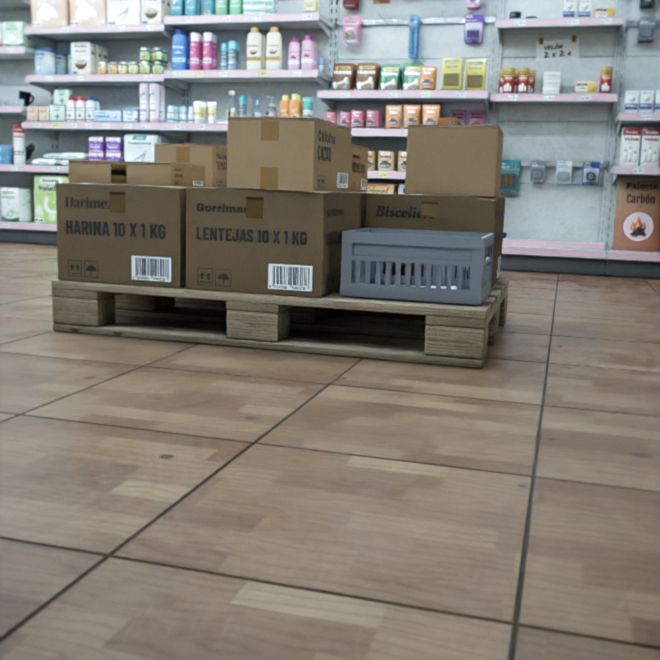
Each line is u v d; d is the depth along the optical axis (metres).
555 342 2.392
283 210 2.079
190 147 2.620
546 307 3.153
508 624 0.807
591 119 4.743
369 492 1.145
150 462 1.239
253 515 1.051
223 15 4.925
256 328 2.131
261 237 2.105
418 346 2.256
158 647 0.743
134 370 1.850
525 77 4.613
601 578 0.908
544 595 0.864
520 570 0.925
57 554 0.923
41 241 5.479
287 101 4.920
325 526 1.024
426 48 4.927
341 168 2.266
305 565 0.916
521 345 2.324
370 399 1.661
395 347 2.111
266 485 1.159
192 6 4.992
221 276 2.152
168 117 5.090
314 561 0.926
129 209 2.196
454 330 1.989
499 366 2.026
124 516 1.034
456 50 4.881
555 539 1.007
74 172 2.280
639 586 0.892
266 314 2.118
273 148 2.056
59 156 5.484
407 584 0.879
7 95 5.758
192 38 5.023
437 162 2.363
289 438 1.382
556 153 4.823
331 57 5.091
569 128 4.783
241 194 2.102
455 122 4.848
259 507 1.078
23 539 0.958
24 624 0.775
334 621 0.798
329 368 1.938
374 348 2.088
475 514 1.078
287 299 2.096
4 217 5.521
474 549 0.971
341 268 2.107
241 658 0.730
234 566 0.908
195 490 1.137
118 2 5.113
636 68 4.628
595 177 4.706
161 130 5.145
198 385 1.730
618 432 1.483
